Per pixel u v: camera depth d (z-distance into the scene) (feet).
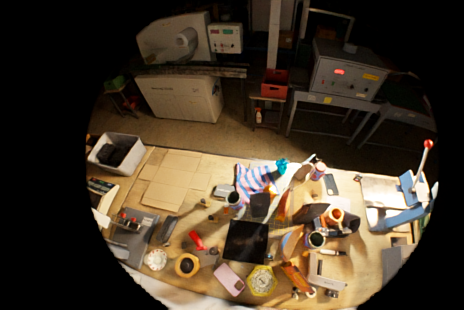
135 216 2.574
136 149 3.121
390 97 5.237
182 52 5.851
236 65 5.841
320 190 3.082
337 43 5.023
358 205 2.916
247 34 15.351
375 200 2.929
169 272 2.177
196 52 5.820
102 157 2.973
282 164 2.993
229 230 2.594
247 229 2.605
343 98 5.264
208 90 6.341
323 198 2.989
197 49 5.671
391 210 2.808
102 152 3.009
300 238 2.570
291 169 3.321
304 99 5.571
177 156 3.412
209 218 2.495
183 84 6.016
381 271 2.223
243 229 2.602
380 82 4.474
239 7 19.645
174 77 5.855
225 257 2.356
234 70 5.684
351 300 1.996
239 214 2.757
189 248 2.411
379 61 4.417
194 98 6.556
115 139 3.382
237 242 2.494
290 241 2.030
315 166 2.812
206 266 2.276
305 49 8.492
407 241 2.481
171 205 2.781
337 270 2.282
